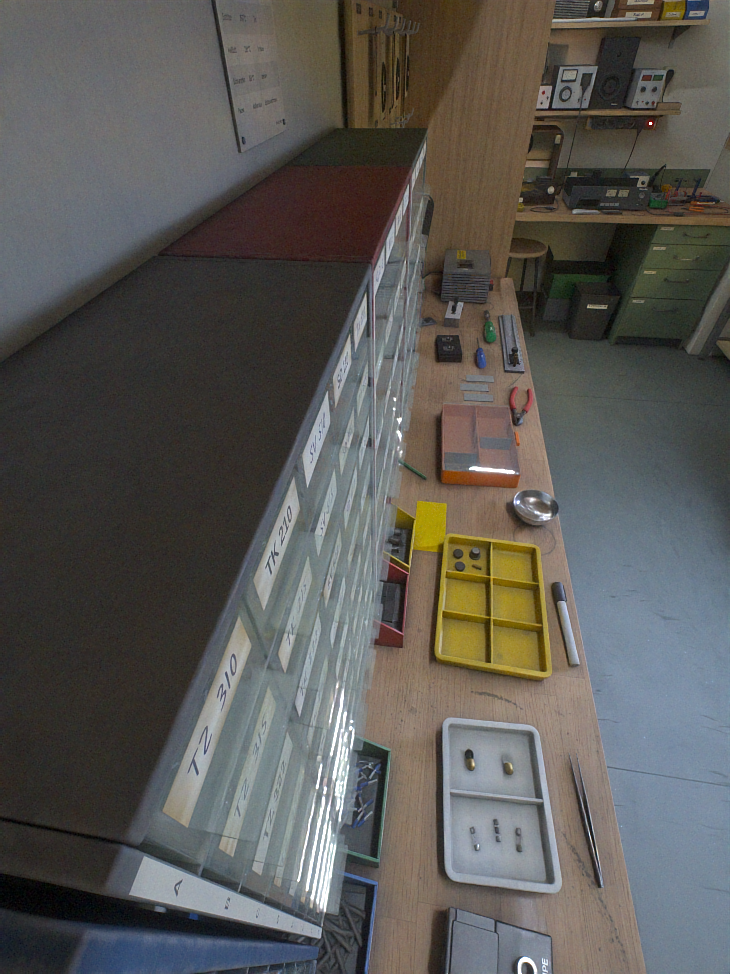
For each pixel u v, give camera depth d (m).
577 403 2.660
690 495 2.116
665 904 1.124
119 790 0.087
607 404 2.647
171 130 0.316
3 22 0.195
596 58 2.684
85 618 0.114
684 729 1.405
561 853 0.494
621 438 2.423
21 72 0.205
